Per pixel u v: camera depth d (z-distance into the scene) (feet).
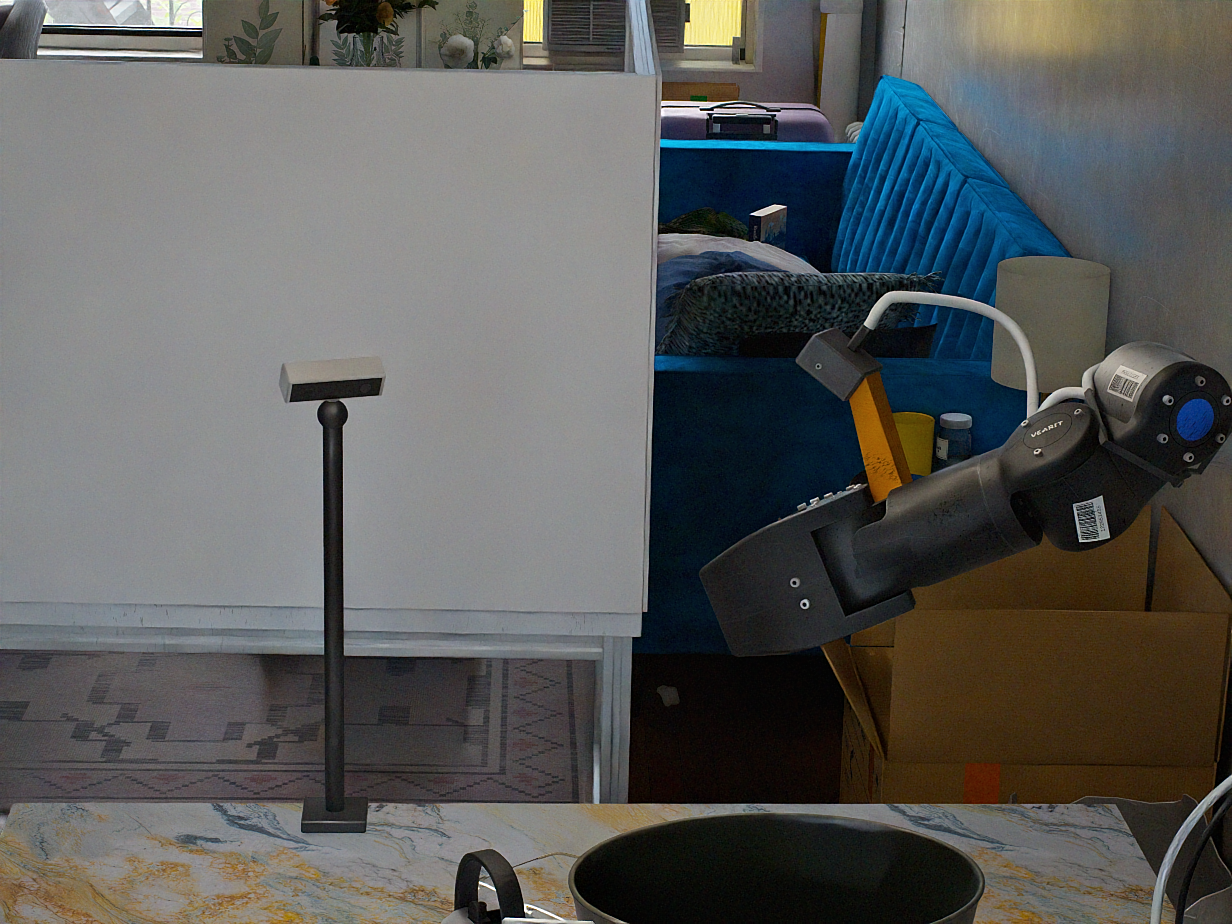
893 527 5.581
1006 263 14.703
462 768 15.516
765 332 15.824
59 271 9.844
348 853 8.219
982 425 15.423
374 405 9.994
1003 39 18.933
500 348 9.939
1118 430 5.441
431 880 8.051
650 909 6.077
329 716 8.326
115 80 9.655
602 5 25.947
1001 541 5.514
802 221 22.598
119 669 16.899
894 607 5.619
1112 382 5.526
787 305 15.794
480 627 10.257
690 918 6.138
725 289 15.654
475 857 5.988
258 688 16.644
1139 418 5.421
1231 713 12.518
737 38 26.474
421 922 7.781
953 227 17.588
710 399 15.340
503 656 10.325
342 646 8.280
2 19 25.336
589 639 10.309
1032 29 17.826
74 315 9.889
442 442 10.035
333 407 8.049
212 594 10.190
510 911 5.904
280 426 10.012
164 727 16.003
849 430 15.410
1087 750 12.322
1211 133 13.051
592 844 8.324
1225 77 12.801
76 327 9.902
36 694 16.461
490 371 9.963
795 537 5.646
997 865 8.247
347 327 9.912
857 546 5.611
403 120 9.705
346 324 9.909
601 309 9.903
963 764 12.343
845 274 16.031
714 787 15.404
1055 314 14.295
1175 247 13.751
